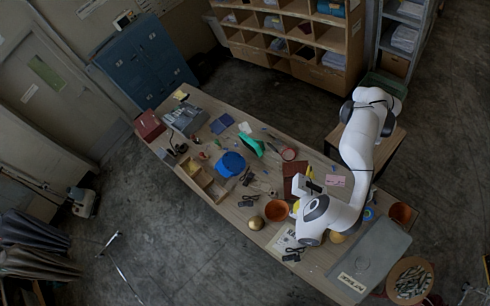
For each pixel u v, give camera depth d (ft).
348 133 2.199
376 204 3.295
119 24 6.419
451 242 4.557
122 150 9.947
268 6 6.505
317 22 6.015
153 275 6.619
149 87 8.164
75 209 8.033
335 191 3.616
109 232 7.924
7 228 3.548
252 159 4.352
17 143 6.077
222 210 4.005
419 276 3.002
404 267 3.294
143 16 6.818
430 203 5.354
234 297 5.708
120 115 9.269
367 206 3.329
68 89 7.293
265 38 8.095
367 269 2.283
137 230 7.647
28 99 6.120
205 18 9.143
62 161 8.035
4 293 4.487
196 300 5.891
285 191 3.839
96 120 8.974
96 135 9.321
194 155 4.773
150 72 7.842
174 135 5.222
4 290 4.597
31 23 4.558
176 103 5.775
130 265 6.994
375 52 7.018
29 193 7.055
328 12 5.321
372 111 2.190
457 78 6.919
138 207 8.135
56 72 6.550
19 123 5.847
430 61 7.725
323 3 5.254
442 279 4.151
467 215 4.699
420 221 5.230
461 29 8.127
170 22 8.559
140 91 7.966
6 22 3.872
